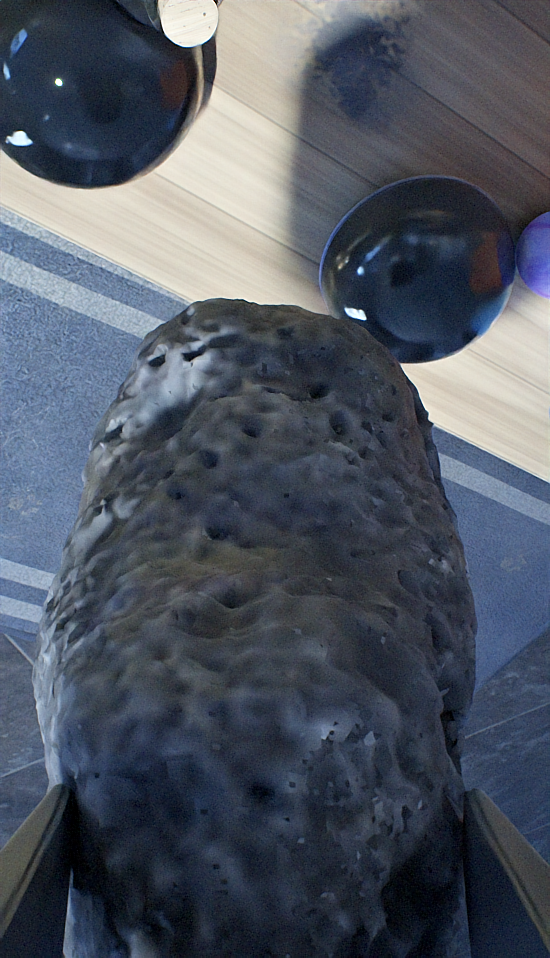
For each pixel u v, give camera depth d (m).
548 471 0.647
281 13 0.453
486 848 0.193
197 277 0.522
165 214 0.498
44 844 0.188
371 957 0.194
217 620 0.221
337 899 0.189
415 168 0.508
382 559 0.250
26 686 1.938
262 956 0.184
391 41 0.469
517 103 0.498
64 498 1.687
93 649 0.218
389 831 0.198
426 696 0.215
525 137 0.509
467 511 1.873
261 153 0.489
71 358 1.534
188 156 0.483
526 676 2.202
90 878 0.202
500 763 2.378
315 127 0.486
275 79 0.470
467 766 2.360
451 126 0.499
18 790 2.115
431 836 0.205
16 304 1.466
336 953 0.187
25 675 1.920
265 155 0.490
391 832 0.198
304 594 0.233
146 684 0.203
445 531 0.269
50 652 0.251
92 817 0.199
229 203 0.501
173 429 0.293
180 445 0.276
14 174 0.473
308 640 0.208
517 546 1.951
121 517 0.270
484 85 0.490
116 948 0.196
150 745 0.195
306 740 0.195
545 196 0.531
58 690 0.231
